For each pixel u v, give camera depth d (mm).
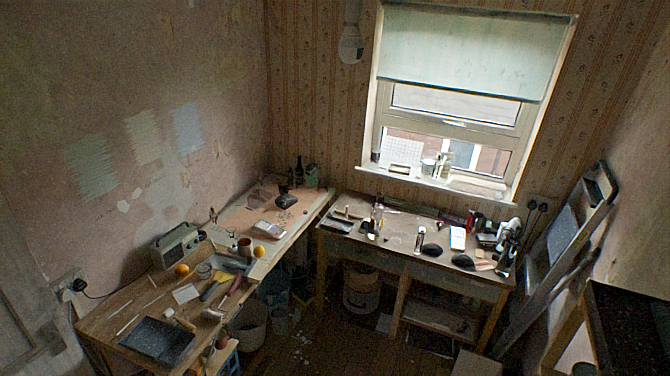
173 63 1736
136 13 1497
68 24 1272
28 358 1207
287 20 2252
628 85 1753
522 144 2259
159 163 1809
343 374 2290
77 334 1573
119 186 1628
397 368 2345
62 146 1356
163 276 1836
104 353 1690
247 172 2577
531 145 2076
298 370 2296
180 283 1802
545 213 2208
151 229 1869
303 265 2751
